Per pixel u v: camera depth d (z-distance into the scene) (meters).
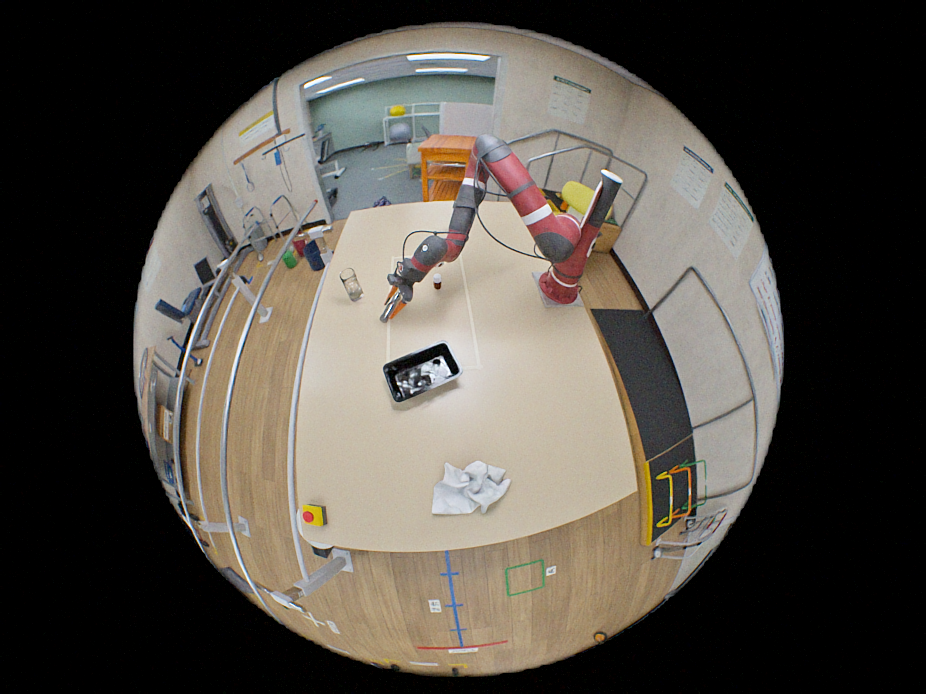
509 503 0.624
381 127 4.400
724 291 0.926
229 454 1.156
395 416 0.743
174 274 1.104
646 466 1.206
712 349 1.151
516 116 1.548
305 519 0.480
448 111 1.892
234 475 1.082
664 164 1.087
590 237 0.711
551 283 0.976
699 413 1.274
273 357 1.617
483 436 0.727
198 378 1.411
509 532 0.575
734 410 0.793
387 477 0.647
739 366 0.803
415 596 0.880
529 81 1.085
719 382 1.052
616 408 0.780
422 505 0.612
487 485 0.622
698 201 0.893
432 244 0.697
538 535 1.129
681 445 1.254
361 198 2.891
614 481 0.643
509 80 1.110
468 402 0.780
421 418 0.746
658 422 1.389
